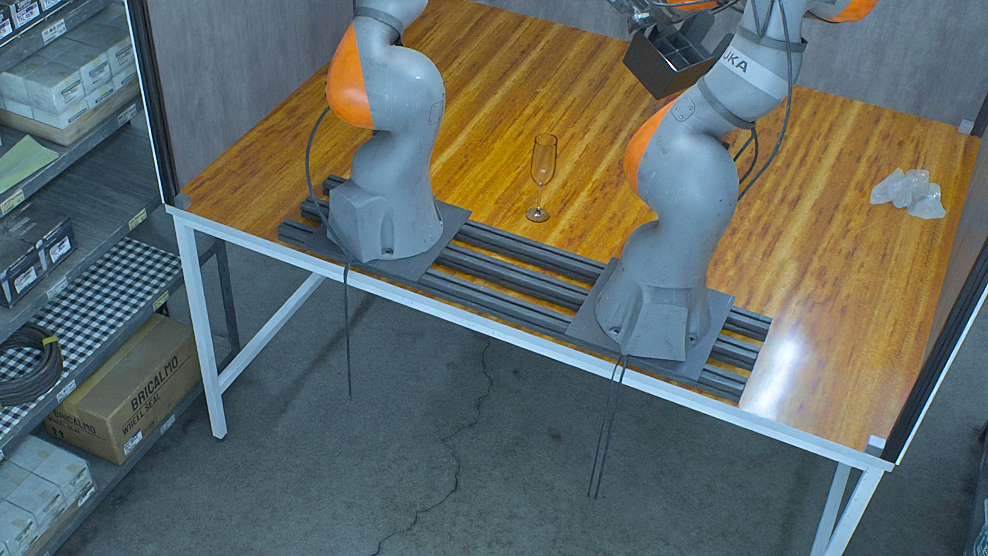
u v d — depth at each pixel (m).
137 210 2.683
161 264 2.982
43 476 2.838
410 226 2.378
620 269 2.197
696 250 2.047
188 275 2.763
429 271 2.389
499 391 3.399
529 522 3.044
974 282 1.765
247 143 2.794
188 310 3.630
